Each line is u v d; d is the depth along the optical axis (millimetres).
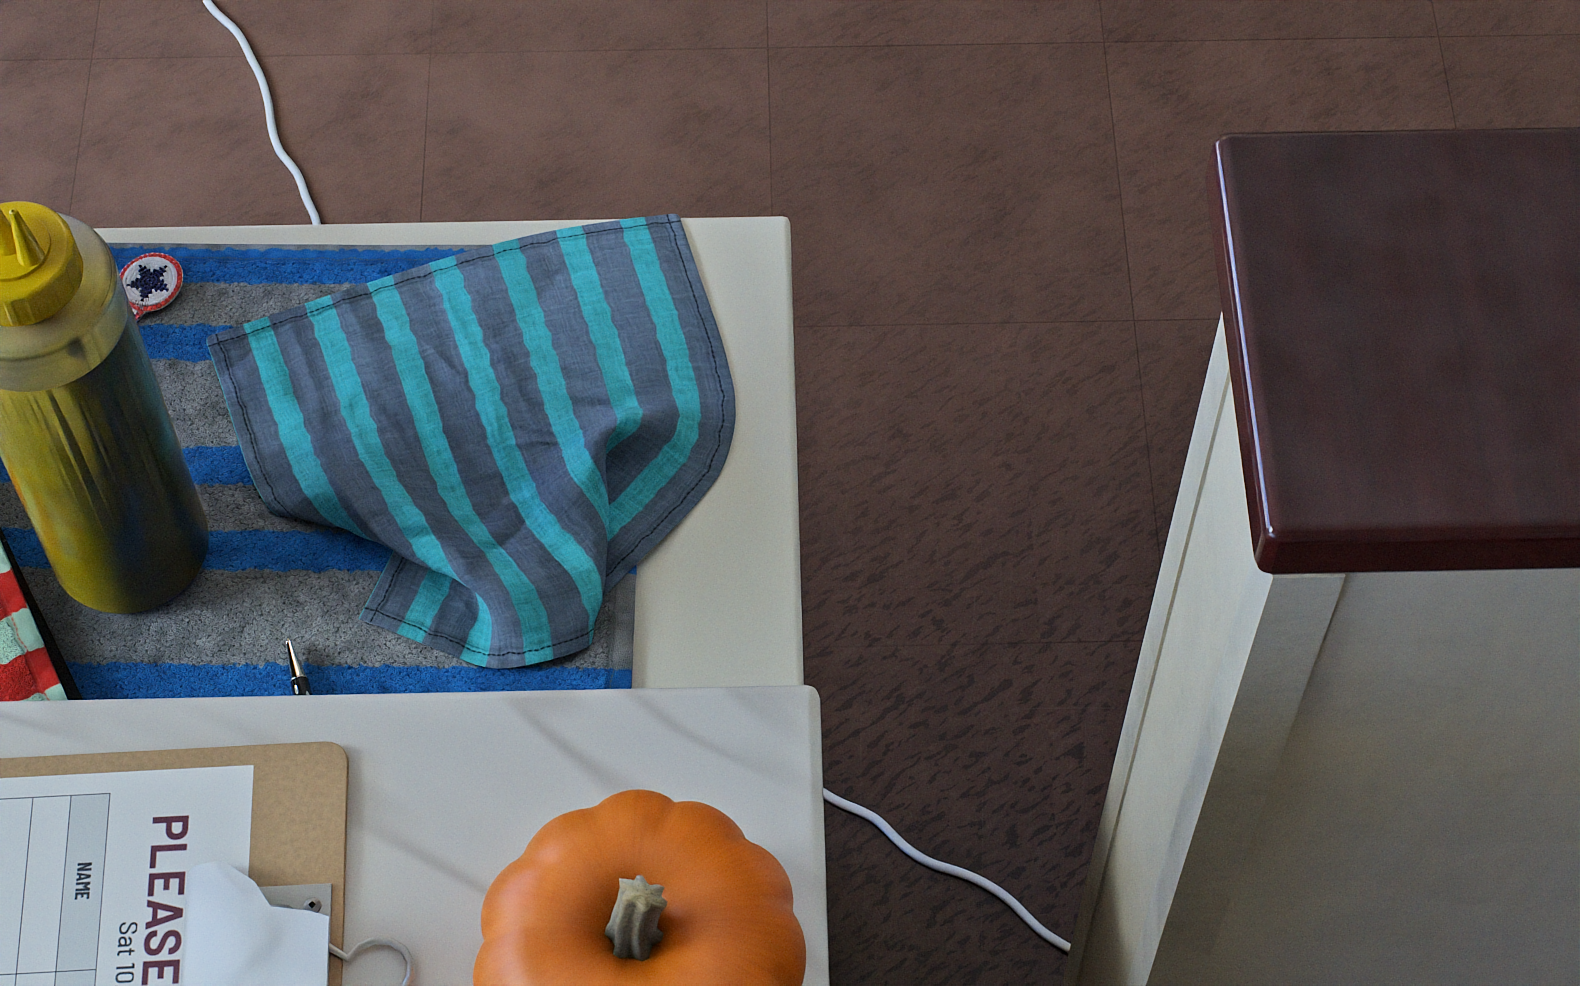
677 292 1388
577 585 1281
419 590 1294
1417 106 2429
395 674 1273
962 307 2313
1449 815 1063
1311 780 1032
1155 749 1175
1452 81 2444
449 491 1321
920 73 2446
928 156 2397
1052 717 2112
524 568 1284
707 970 825
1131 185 2382
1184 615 1089
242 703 946
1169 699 1133
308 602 1292
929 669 2133
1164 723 1148
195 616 1287
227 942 889
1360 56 2459
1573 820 1070
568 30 2471
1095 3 2490
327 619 1288
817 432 2247
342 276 1391
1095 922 1397
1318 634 928
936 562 2183
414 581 1297
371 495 1297
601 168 2389
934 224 2359
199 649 1279
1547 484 845
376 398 1350
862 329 2301
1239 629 957
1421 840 1083
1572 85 2443
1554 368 868
